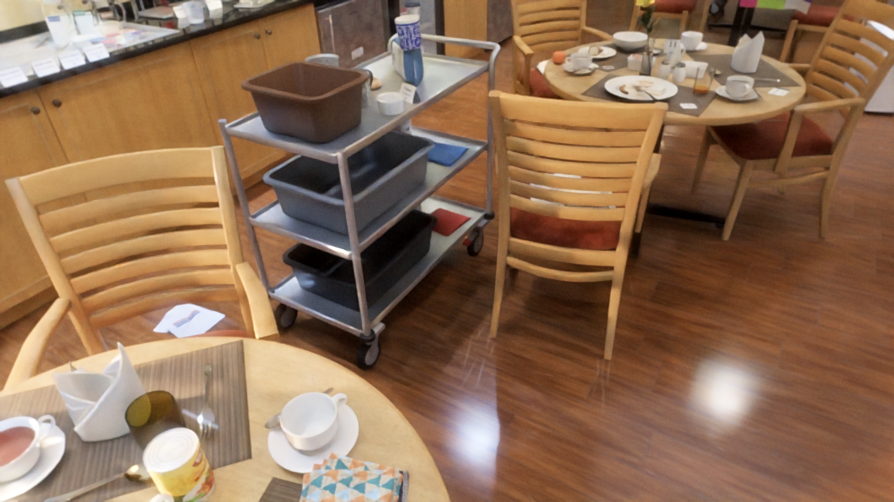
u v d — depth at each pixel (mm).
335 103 1620
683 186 3072
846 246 2572
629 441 1778
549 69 2513
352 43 3513
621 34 2745
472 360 2086
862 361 2009
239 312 2356
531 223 1959
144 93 2494
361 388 1054
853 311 2221
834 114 3784
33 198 1315
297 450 941
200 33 2607
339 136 1701
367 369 2051
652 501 1613
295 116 1633
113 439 979
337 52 3422
